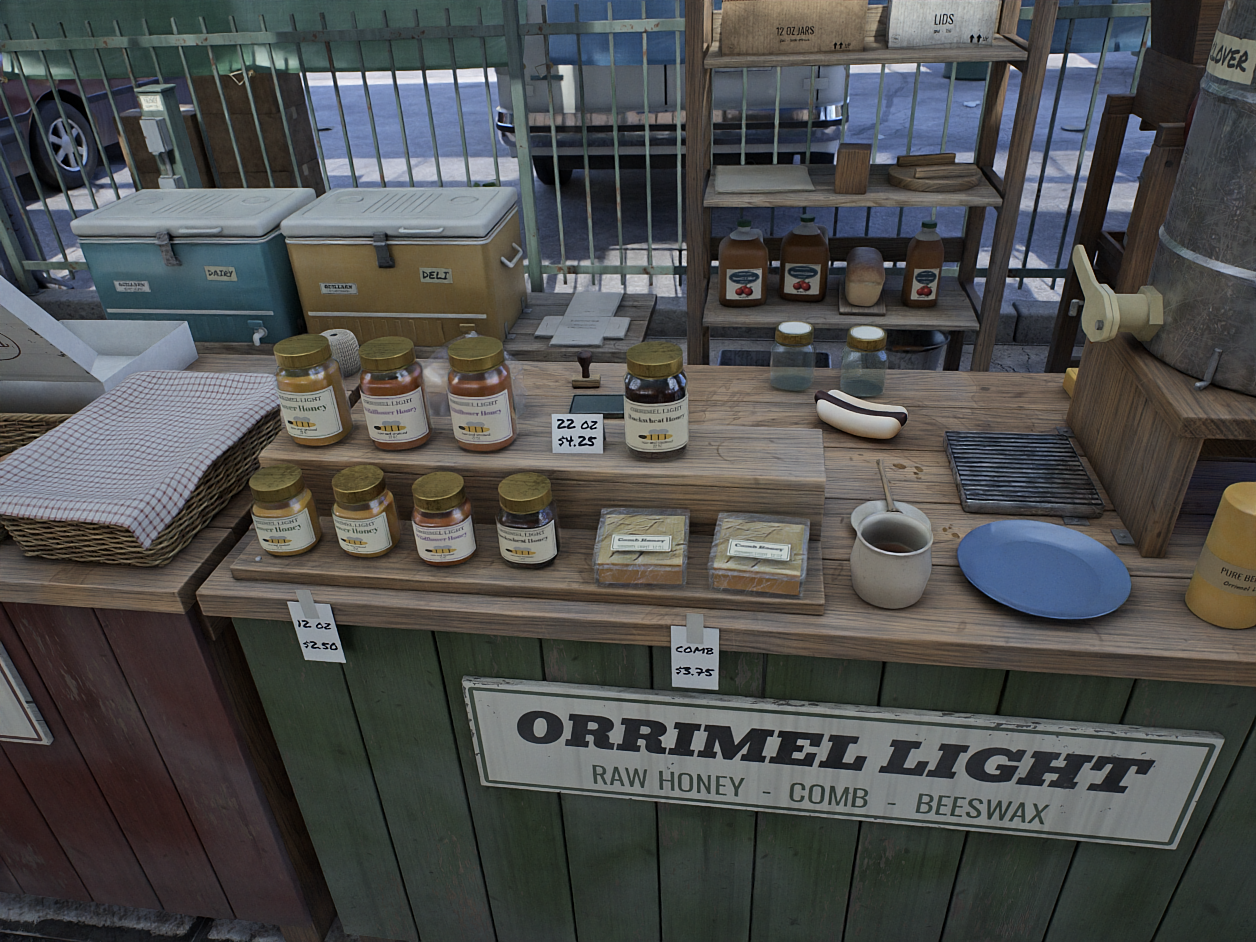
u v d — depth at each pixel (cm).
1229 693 99.8
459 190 290.8
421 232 260.4
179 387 138.1
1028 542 112.2
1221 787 107.5
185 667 122.9
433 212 269.9
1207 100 98.8
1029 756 107.5
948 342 305.5
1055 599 102.9
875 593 102.1
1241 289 97.7
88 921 167.9
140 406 134.4
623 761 118.4
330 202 284.8
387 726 123.4
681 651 104.6
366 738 125.4
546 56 342.2
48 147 390.7
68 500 109.4
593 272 384.8
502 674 114.7
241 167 383.0
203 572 117.2
